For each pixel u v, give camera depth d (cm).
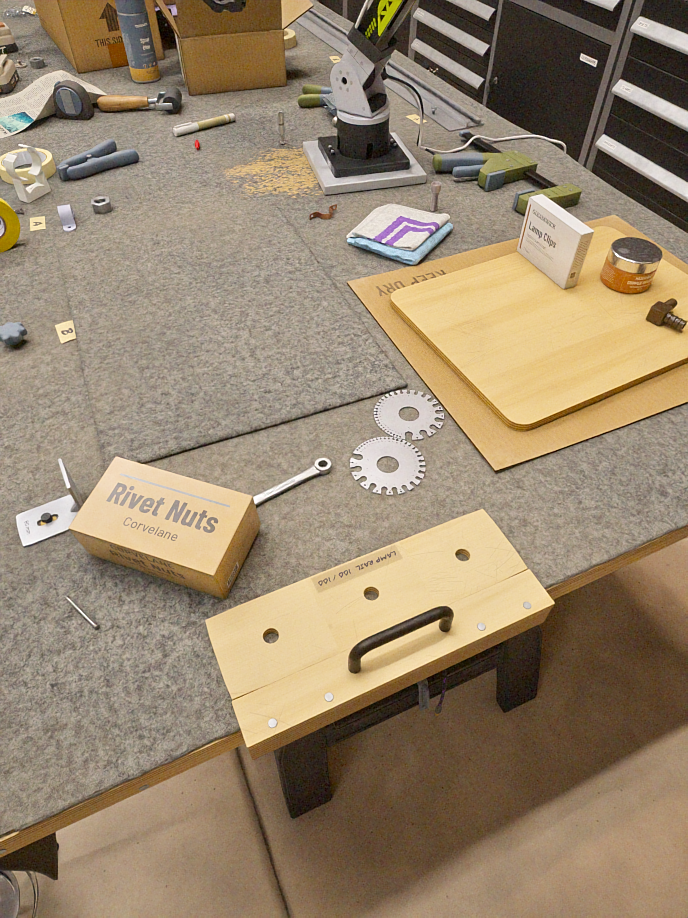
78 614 56.9
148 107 136.0
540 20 222.0
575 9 206.6
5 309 87.5
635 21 185.9
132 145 123.2
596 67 206.0
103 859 111.8
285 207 106.7
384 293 89.4
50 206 106.9
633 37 190.4
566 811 116.8
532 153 120.9
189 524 56.2
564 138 228.7
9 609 57.2
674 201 194.5
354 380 77.0
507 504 65.1
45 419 73.2
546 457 69.4
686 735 125.8
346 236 100.5
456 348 79.3
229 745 52.1
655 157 195.9
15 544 61.8
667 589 147.5
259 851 112.6
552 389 74.3
